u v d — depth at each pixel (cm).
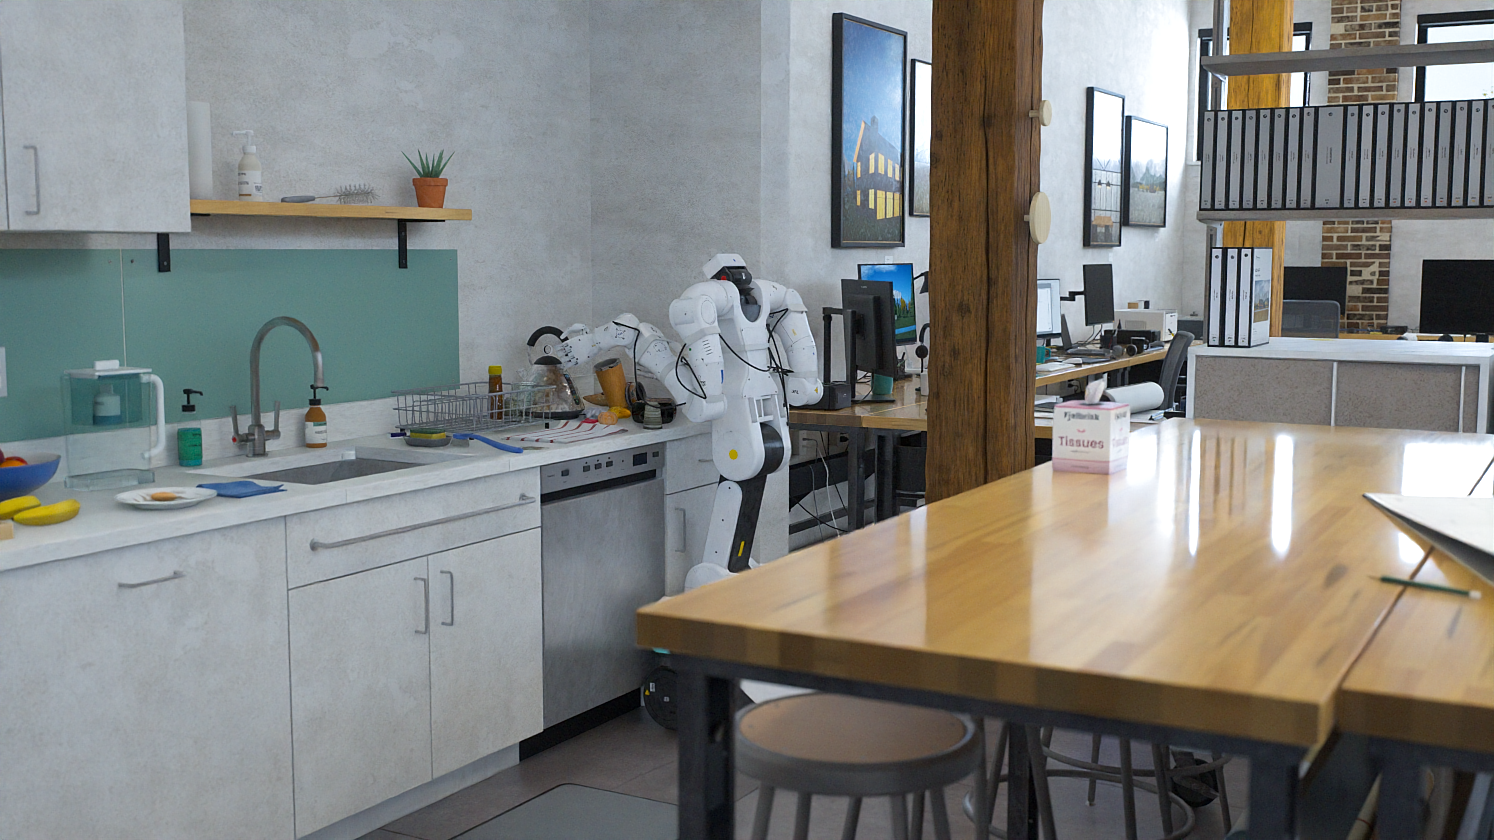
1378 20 1233.6
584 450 426.7
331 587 348.6
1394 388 441.5
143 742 306.1
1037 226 510.7
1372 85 1240.1
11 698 280.3
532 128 505.1
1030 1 512.3
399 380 456.6
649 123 521.0
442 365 472.8
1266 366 456.1
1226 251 461.7
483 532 394.2
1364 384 445.3
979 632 171.8
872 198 777.8
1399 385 440.8
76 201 321.2
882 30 777.6
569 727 447.3
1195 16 1310.9
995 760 314.9
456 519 377.1
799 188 719.1
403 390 451.3
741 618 178.1
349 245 436.1
